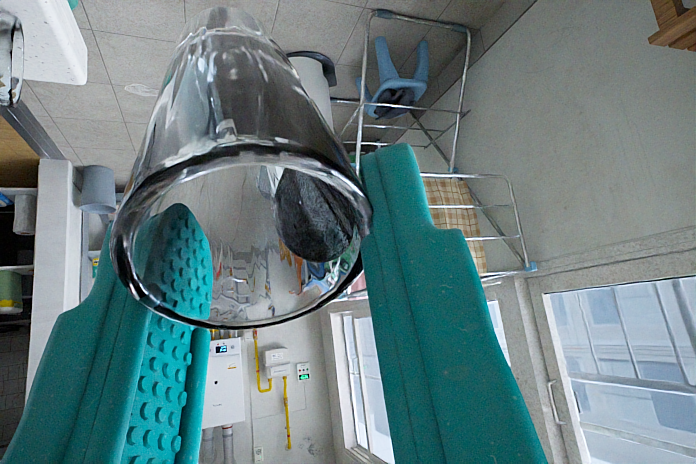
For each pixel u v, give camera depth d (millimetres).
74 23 237
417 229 62
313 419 3421
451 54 1645
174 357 79
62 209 2089
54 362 64
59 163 2138
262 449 3193
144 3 1230
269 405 3328
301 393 3440
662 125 959
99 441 56
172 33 1359
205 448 2965
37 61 233
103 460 55
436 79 1797
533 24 1297
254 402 3293
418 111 1949
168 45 1411
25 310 2478
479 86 1545
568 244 1202
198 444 77
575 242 1180
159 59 1475
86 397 60
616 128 1058
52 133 1887
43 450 56
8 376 2790
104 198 2228
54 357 65
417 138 1983
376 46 1500
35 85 1547
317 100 1508
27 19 204
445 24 1449
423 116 1925
